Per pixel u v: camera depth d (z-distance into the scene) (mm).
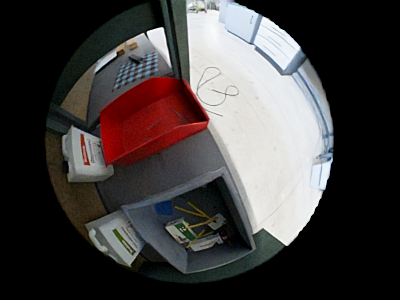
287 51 383
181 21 155
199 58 787
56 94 128
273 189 531
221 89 699
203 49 830
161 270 170
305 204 409
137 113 457
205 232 332
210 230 334
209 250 271
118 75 543
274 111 655
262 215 490
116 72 558
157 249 183
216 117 654
